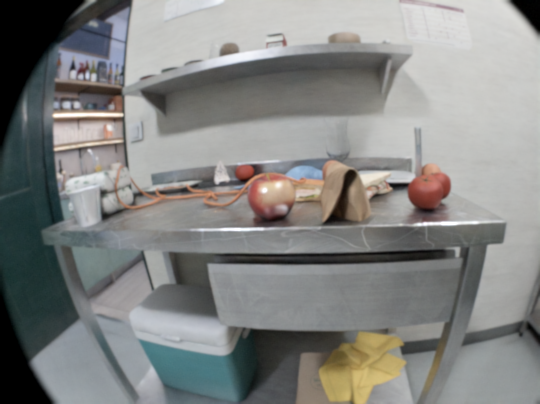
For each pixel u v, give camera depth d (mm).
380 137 912
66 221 555
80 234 450
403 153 917
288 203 414
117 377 641
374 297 430
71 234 456
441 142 884
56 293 1235
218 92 929
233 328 732
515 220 916
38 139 1064
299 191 549
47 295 1146
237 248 406
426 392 503
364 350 962
